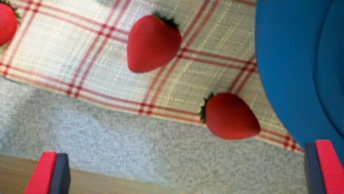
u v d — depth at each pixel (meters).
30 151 0.510
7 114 0.497
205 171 0.514
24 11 0.460
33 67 0.477
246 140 0.501
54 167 0.170
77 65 0.476
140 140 0.503
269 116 0.490
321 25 0.387
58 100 0.491
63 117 0.497
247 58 0.471
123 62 0.474
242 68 0.475
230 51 0.469
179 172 0.515
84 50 0.471
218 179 0.517
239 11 0.456
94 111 0.494
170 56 0.447
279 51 0.397
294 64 0.400
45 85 0.483
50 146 0.508
